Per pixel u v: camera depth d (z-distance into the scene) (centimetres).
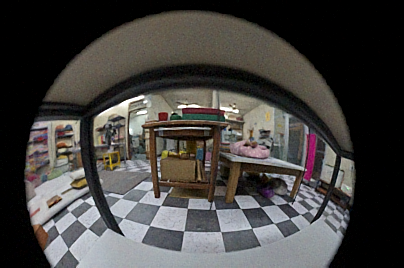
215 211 74.1
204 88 11.9
